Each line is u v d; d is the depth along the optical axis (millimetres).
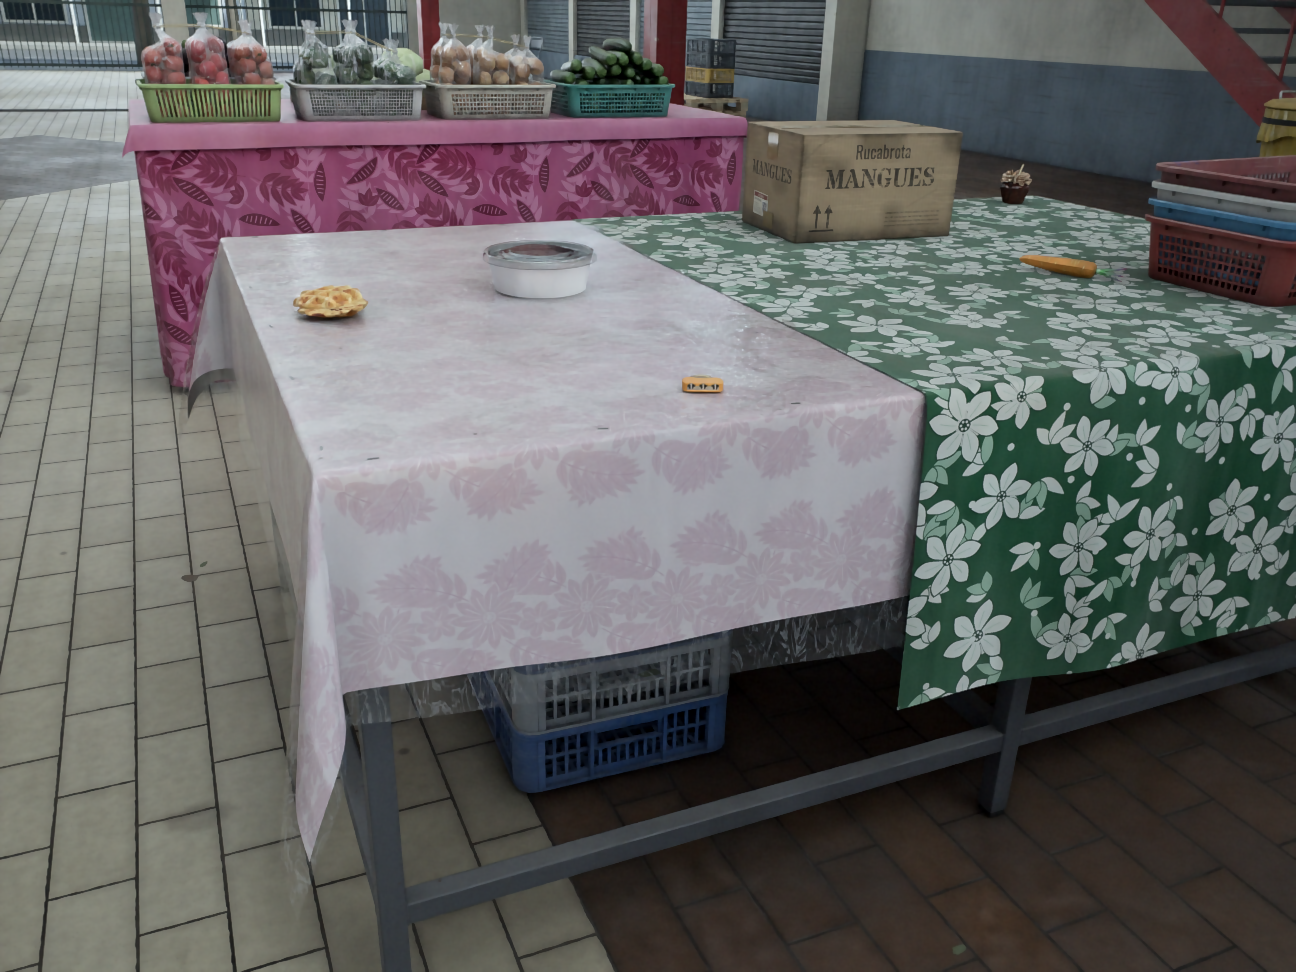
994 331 1664
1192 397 1573
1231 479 1673
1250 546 1739
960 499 1457
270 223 3627
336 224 3719
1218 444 1634
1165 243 1987
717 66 13371
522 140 3845
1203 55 7215
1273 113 4603
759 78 14070
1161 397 1546
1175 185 1934
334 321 1636
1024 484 1500
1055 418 1481
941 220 2366
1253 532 1730
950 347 1577
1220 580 1743
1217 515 1689
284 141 3540
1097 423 1514
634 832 1533
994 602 1555
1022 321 1725
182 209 3511
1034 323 1715
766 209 2377
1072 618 1621
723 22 14818
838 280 1964
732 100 13420
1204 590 1738
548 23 21044
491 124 3787
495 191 3887
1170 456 1591
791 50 13380
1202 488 1653
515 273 1773
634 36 17343
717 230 2393
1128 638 1695
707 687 1913
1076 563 1586
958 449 1426
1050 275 2043
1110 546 1597
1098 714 1846
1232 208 1856
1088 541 1579
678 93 10117
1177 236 1958
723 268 2036
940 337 1626
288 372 1405
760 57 14067
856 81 12738
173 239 3527
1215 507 1681
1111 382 1502
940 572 1487
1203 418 1599
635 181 4084
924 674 1544
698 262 2081
